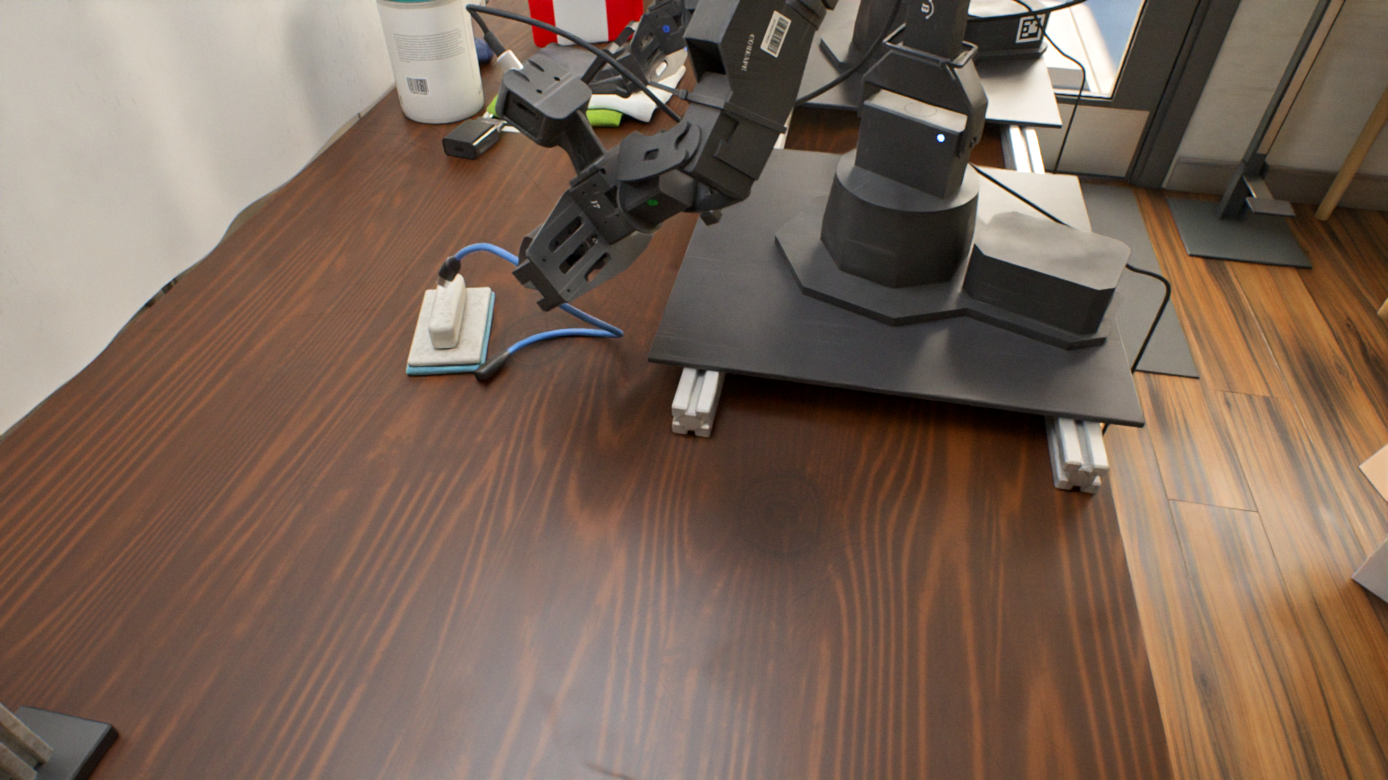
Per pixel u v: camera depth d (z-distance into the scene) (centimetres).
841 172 73.4
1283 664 135.3
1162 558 150.3
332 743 48.2
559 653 52.5
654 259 84.4
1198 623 140.7
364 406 68.6
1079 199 86.3
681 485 62.6
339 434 66.3
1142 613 142.0
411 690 50.6
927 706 50.0
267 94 90.2
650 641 53.1
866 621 54.2
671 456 64.7
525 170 97.6
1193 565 149.3
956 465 64.2
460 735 48.6
